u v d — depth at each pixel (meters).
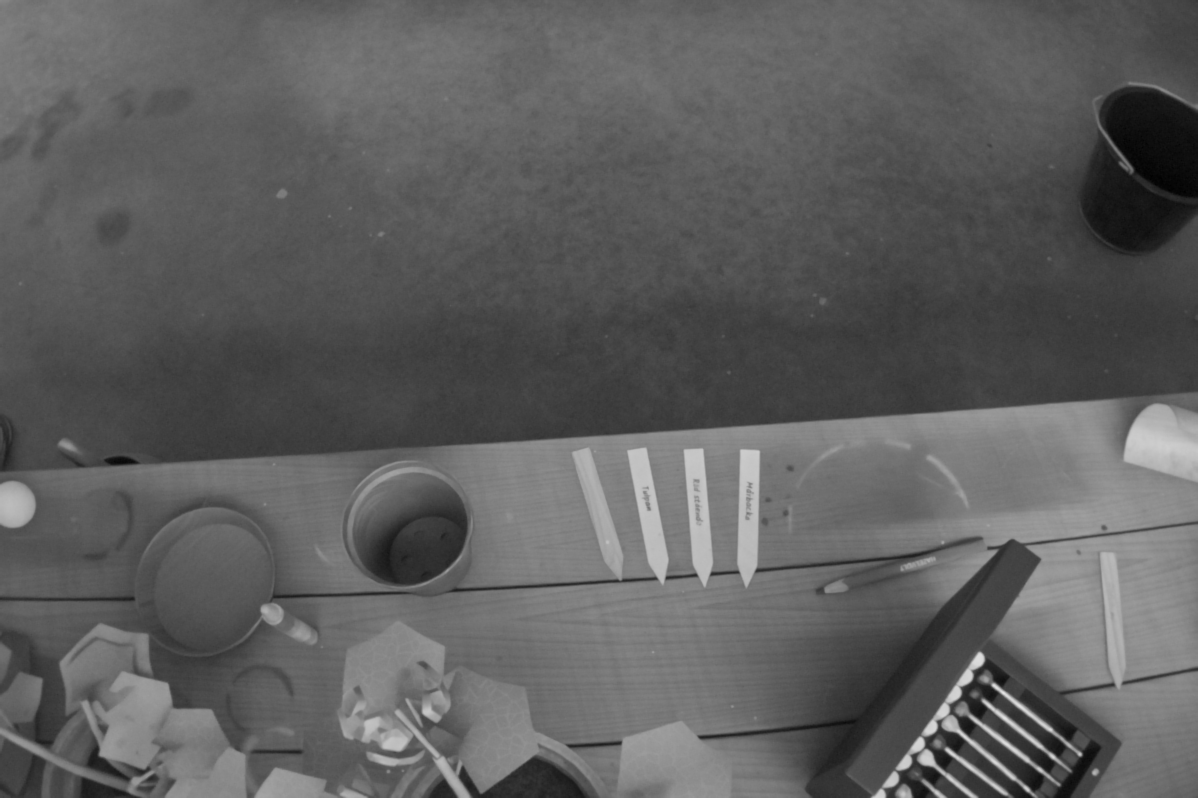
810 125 2.049
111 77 2.240
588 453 0.769
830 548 0.727
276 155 2.066
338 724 0.479
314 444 1.730
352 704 0.360
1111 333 1.786
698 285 1.860
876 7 2.236
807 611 0.705
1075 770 0.632
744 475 0.756
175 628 0.708
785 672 0.685
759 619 0.704
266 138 2.093
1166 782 0.626
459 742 0.448
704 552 0.728
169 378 1.807
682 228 1.925
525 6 2.264
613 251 1.904
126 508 0.759
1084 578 0.706
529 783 0.559
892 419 0.775
